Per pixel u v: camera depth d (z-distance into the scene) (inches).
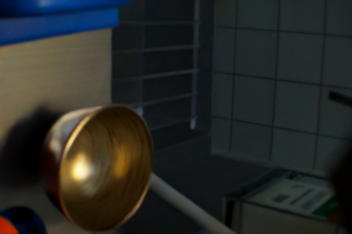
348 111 56.01
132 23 50.83
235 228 34.07
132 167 19.75
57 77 18.87
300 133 60.02
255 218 32.99
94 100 20.65
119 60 62.94
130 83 65.23
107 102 21.29
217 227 28.65
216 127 67.11
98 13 17.80
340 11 54.79
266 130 62.73
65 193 18.75
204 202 47.27
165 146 55.96
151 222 42.37
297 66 59.00
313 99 58.40
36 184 18.72
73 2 14.40
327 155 58.30
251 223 33.23
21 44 17.28
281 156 61.98
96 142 19.78
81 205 18.84
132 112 18.20
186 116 64.08
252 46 62.18
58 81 18.94
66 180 19.09
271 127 62.25
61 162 15.75
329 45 56.23
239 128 65.02
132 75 65.32
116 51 49.60
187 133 61.82
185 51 62.69
